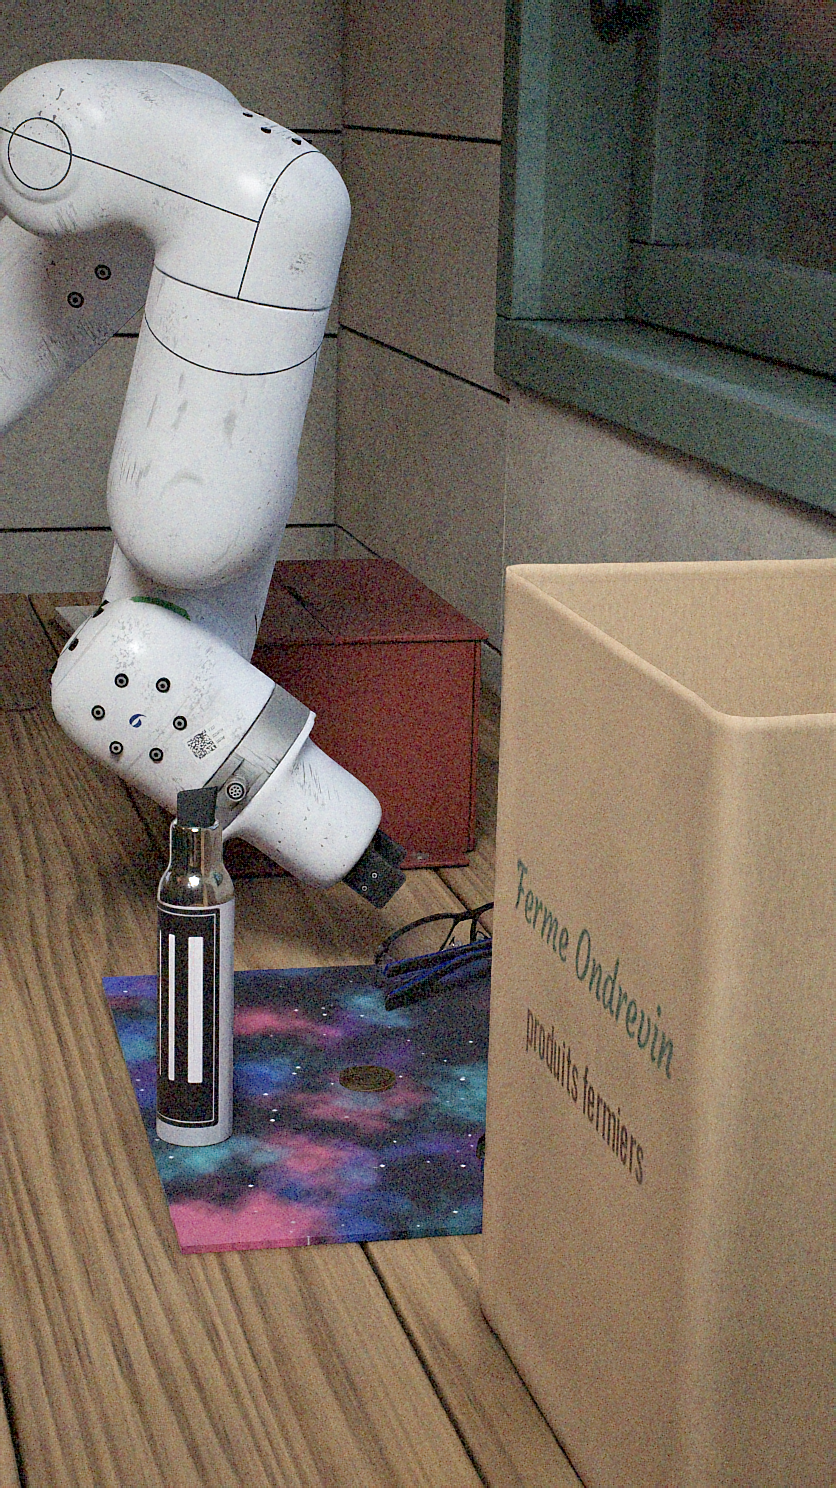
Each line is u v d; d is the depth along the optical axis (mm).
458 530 1899
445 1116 1052
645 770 701
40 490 2249
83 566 2275
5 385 1281
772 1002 660
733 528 1358
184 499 1113
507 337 1713
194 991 998
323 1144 1021
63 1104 1062
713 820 649
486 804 1523
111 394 2243
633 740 710
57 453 2245
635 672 706
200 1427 811
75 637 1165
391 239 2072
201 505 1114
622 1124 732
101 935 1272
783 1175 674
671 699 679
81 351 1275
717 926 653
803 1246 681
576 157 1689
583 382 1557
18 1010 1167
